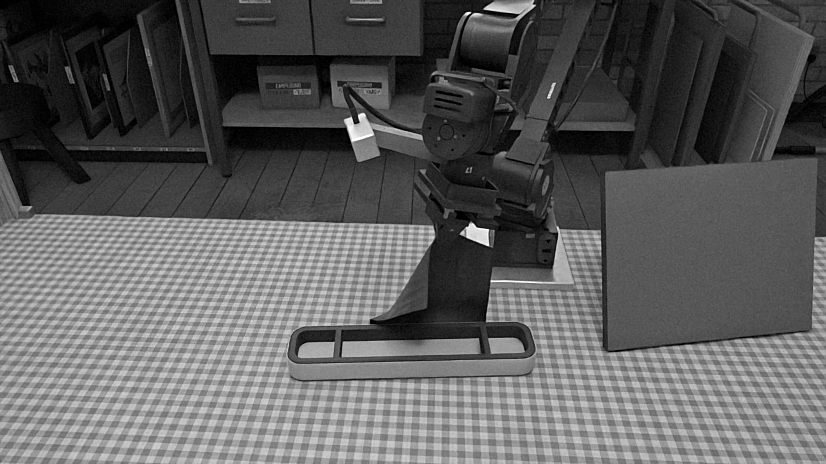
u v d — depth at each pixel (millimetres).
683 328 813
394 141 657
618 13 2891
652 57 2365
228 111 2706
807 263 823
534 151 852
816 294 911
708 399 743
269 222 1086
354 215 2454
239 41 2372
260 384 765
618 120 2590
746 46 2457
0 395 751
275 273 960
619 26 3001
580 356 805
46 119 2378
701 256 803
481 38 627
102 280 946
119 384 766
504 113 638
